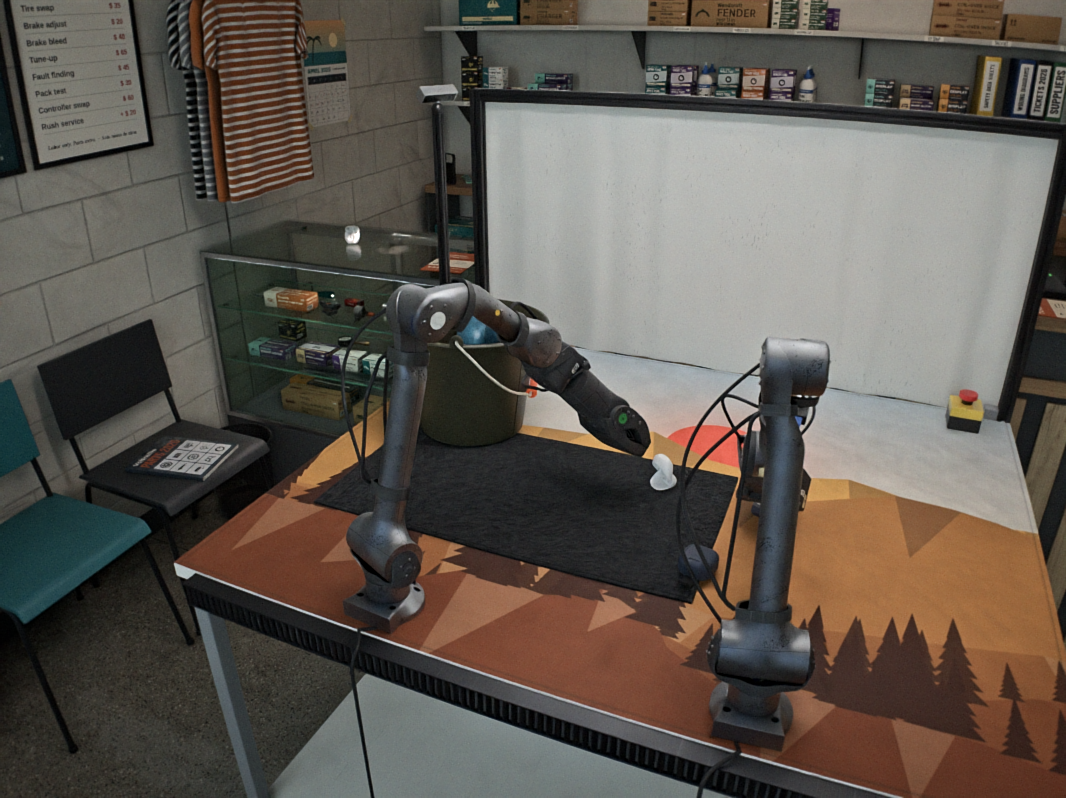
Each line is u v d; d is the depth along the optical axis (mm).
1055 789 843
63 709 2021
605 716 983
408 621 1143
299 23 2655
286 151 2717
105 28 2250
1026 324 1606
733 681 929
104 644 2260
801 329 1846
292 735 1978
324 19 3197
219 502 2932
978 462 1539
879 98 3157
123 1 2289
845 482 1481
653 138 1819
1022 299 1618
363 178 3657
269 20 2509
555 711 992
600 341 2073
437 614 1157
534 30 3878
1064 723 932
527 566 1261
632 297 1991
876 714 968
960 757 898
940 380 1752
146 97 2437
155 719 2008
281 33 2593
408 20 3771
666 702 999
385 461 1087
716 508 1400
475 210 2036
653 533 1334
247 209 2981
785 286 1820
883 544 1299
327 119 3334
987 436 1638
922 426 1684
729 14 3262
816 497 1435
